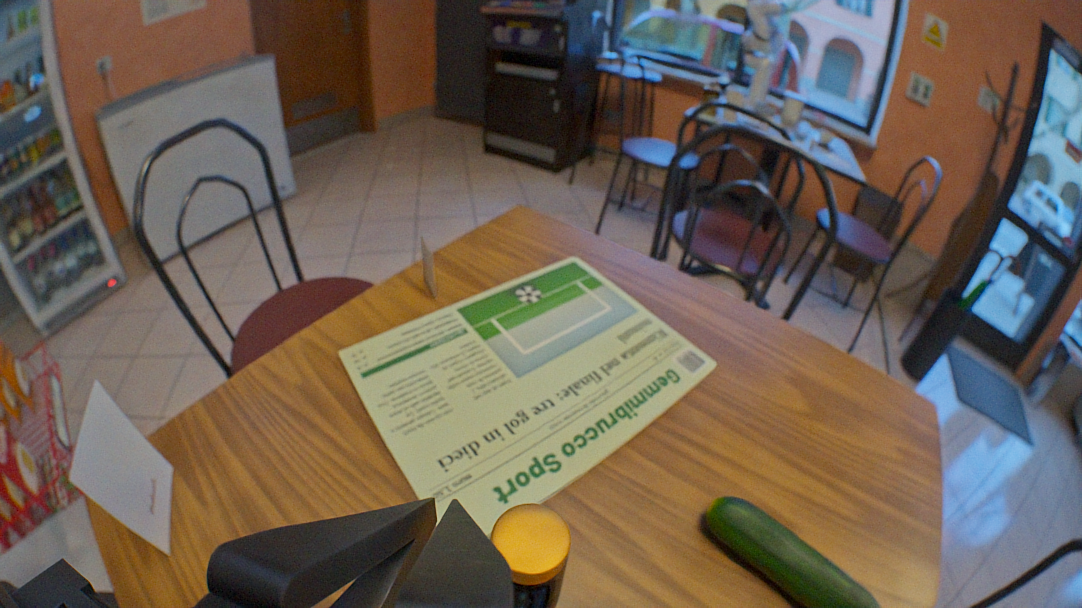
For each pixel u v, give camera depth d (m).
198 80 1.477
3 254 0.870
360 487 0.290
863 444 0.316
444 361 0.388
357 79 2.995
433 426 0.334
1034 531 0.617
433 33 3.209
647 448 0.329
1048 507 0.655
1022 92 0.856
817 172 0.605
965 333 1.709
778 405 0.362
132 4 1.278
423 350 0.397
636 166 2.283
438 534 0.089
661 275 0.527
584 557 0.257
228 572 0.055
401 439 0.322
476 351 0.401
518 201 2.310
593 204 2.333
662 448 0.329
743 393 0.376
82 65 1.201
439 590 0.059
